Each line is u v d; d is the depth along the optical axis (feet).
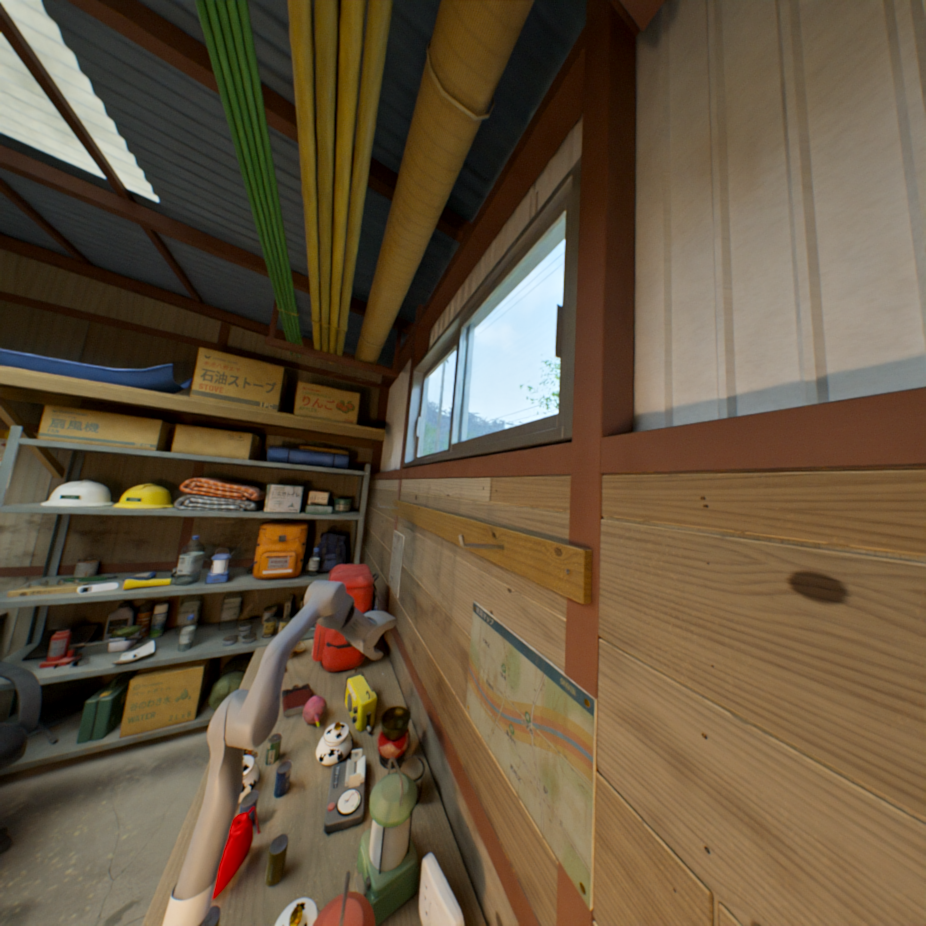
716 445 1.001
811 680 0.758
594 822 1.231
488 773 1.918
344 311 4.146
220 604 6.882
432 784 2.521
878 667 0.673
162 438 5.685
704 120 1.470
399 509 4.657
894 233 0.907
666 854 0.993
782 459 0.852
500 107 2.879
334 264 3.275
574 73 2.055
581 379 1.590
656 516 1.161
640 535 1.205
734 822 0.857
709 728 0.935
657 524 1.168
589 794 1.250
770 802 0.799
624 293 1.610
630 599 1.210
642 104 1.824
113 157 3.956
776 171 1.187
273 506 6.467
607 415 1.463
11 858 3.627
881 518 0.696
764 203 1.210
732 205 1.313
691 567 1.029
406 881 1.794
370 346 5.169
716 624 0.947
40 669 4.809
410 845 1.915
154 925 1.626
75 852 3.729
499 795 1.795
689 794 0.960
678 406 1.416
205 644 5.860
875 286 0.928
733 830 0.857
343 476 8.381
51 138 3.825
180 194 4.323
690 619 1.013
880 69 0.973
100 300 6.285
